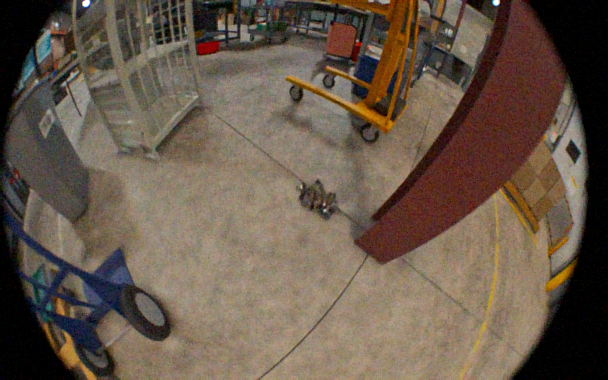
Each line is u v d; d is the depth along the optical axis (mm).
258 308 486
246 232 644
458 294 502
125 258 481
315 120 1120
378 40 4207
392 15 561
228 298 492
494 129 165
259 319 463
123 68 397
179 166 792
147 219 604
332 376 346
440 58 4309
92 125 969
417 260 619
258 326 448
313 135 1022
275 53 2086
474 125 195
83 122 1005
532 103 77
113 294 280
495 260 585
